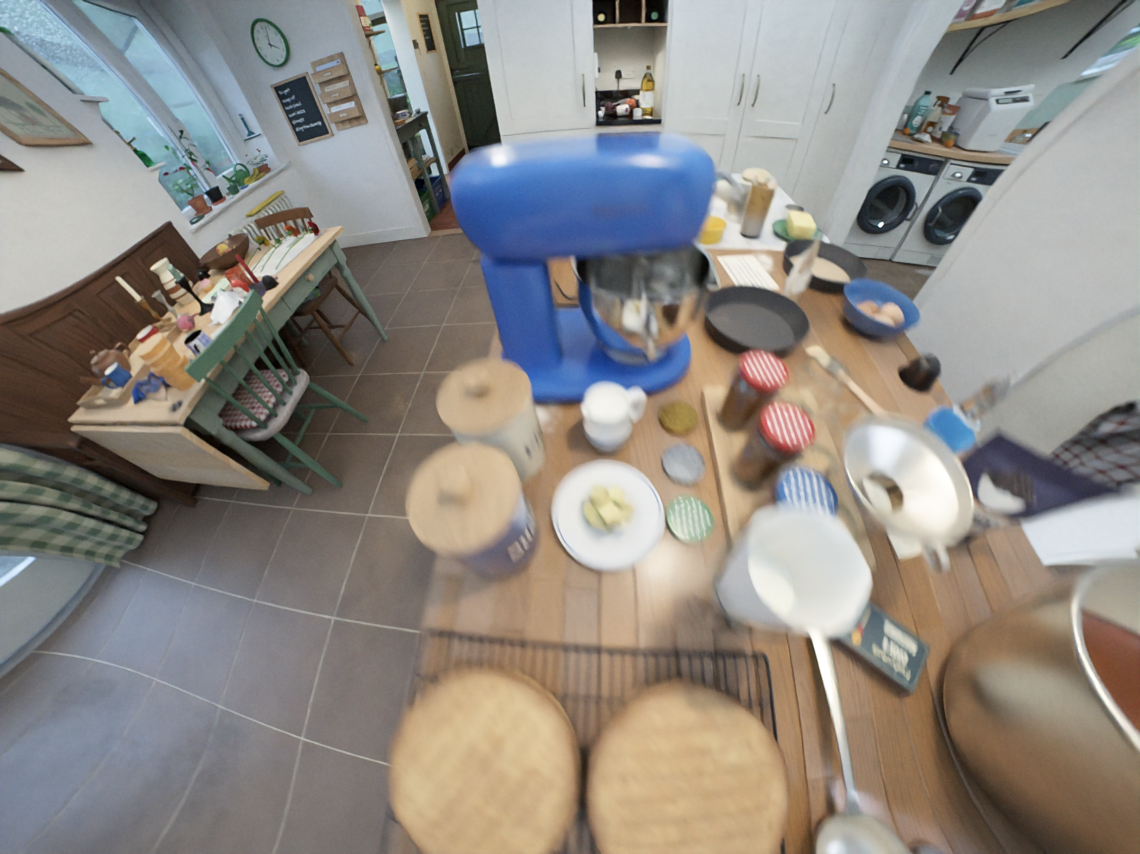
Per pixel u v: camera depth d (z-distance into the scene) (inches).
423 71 132.08
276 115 84.49
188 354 43.33
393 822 10.71
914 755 10.30
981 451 11.87
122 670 42.05
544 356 22.03
